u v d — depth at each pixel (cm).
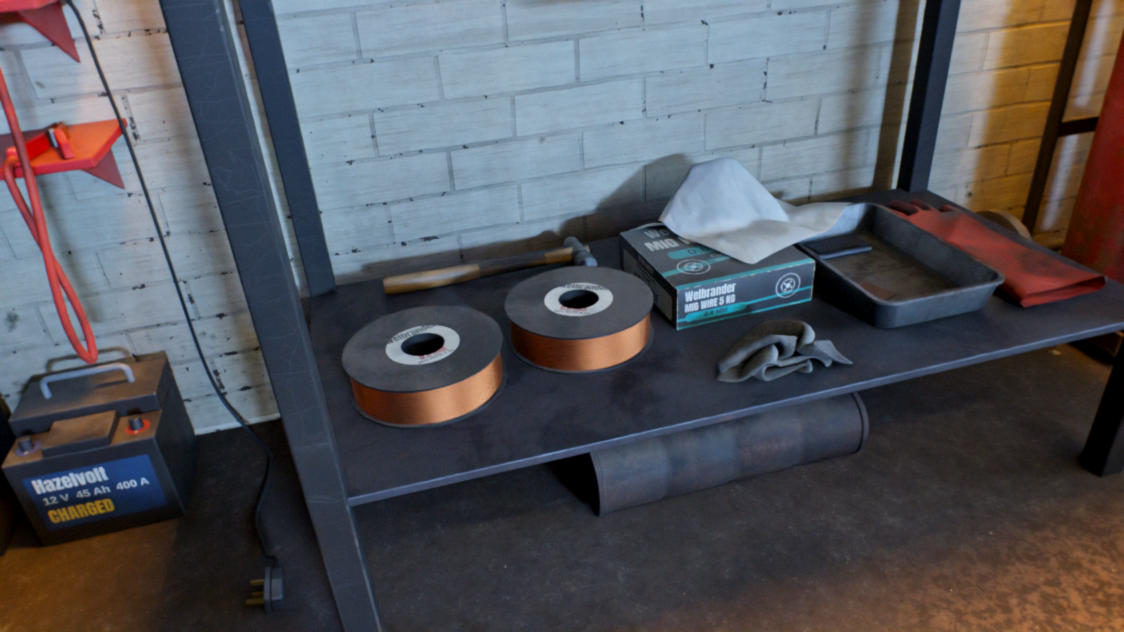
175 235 120.5
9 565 112.9
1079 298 105.6
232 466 129.4
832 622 95.1
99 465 111.5
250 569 109.1
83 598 106.5
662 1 123.1
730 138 137.5
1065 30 145.0
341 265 129.9
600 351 97.0
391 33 115.0
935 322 102.8
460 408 91.2
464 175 128.1
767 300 107.8
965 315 103.8
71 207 114.7
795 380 93.5
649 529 110.6
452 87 120.9
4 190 111.3
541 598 101.3
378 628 89.2
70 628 102.1
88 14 104.0
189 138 114.5
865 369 94.5
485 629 97.7
